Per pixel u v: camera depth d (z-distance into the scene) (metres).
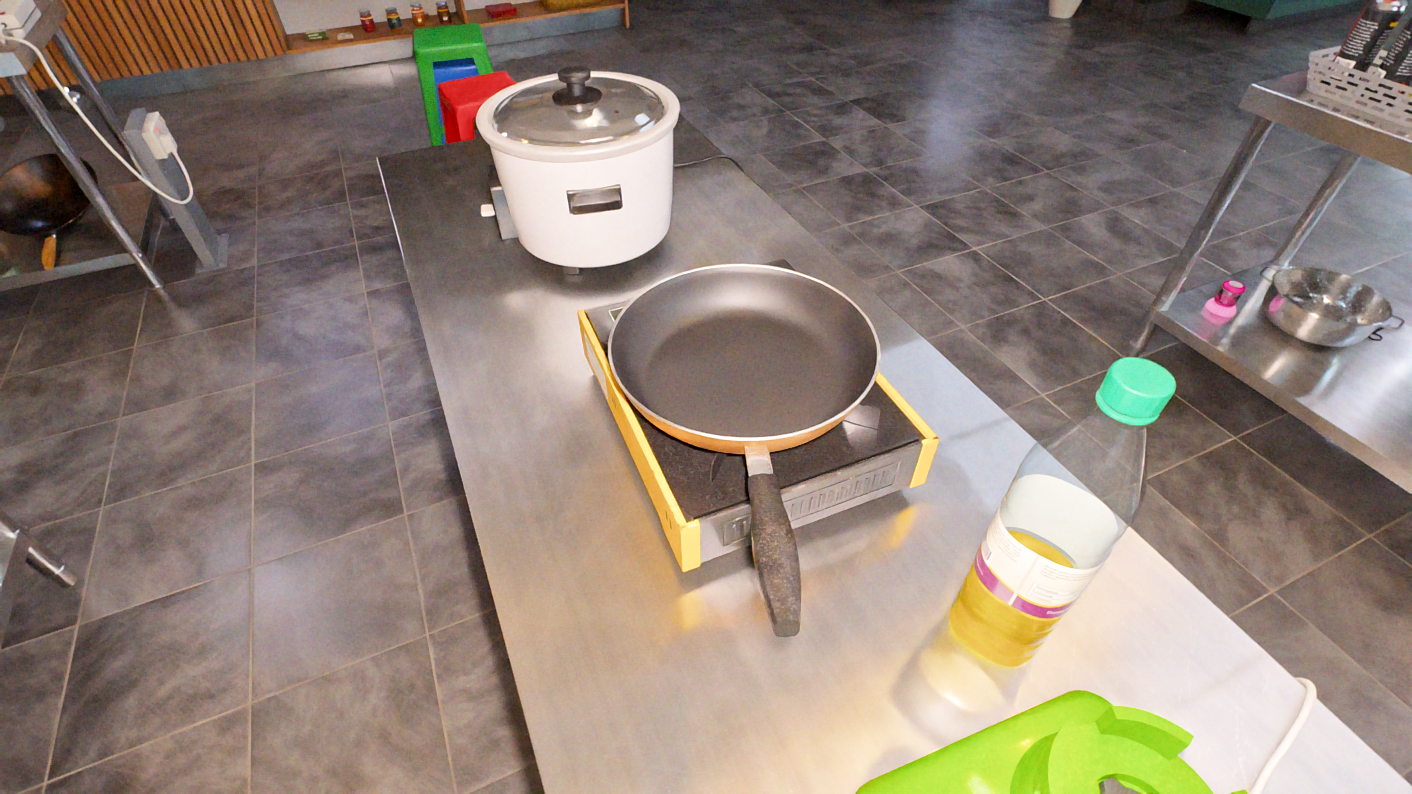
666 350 0.723
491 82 2.507
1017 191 2.824
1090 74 3.744
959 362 2.076
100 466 1.816
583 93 0.926
